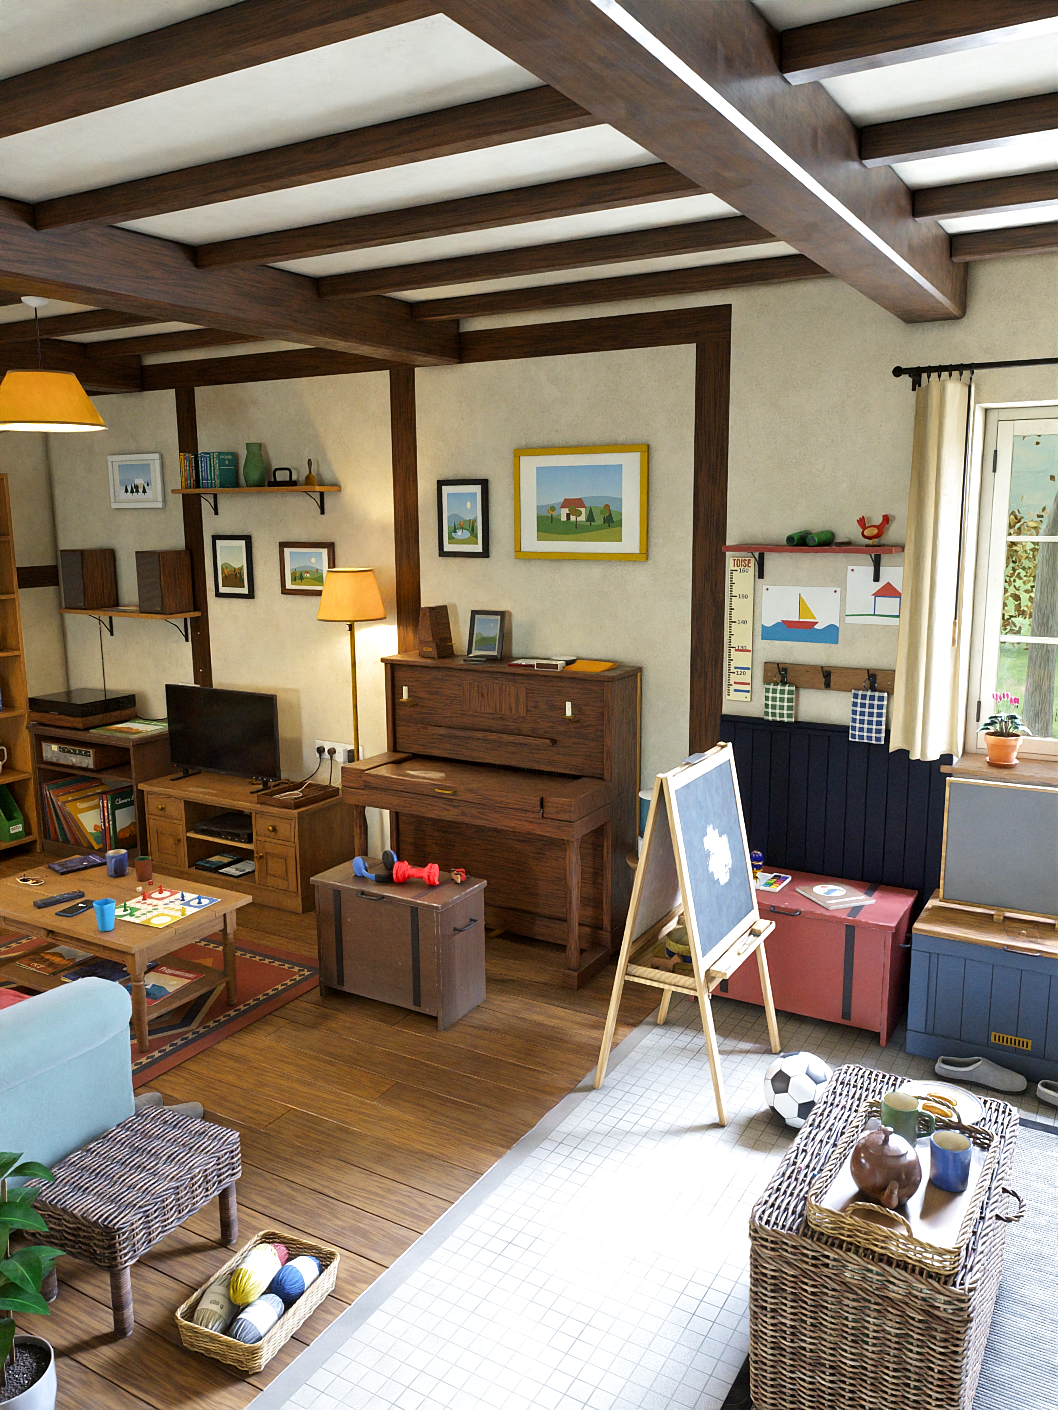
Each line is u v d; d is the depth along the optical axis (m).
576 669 4.327
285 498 5.283
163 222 3.100
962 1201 2.189
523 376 4.521
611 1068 3.606
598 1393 2.285
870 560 3.927
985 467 3.895
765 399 4.027
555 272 3.803
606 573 4.471
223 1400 2.275
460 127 2.216
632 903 3.299
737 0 1.699
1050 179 2.678
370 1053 3.717
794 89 1.965
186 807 5.300
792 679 4.123
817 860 4.184
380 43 1.917
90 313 4.464
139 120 2.287
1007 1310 2.503
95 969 4.092
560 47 1.462
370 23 1.679
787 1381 2.180
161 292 3.277
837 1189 2.231
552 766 4.438
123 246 3.148
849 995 3.762
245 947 4.611
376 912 3.941
